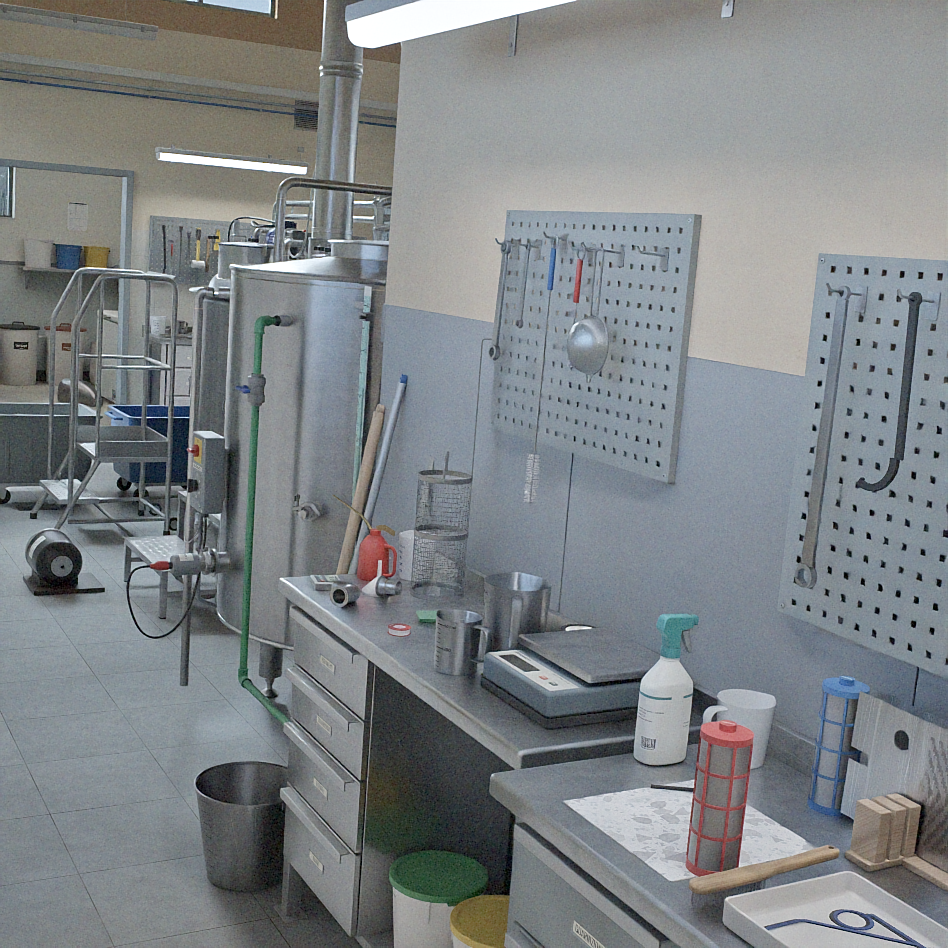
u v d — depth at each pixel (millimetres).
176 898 3458
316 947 3272
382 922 3016
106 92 9943
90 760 4302
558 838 1971
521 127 3080
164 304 10493
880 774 2000
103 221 14171
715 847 1824
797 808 2103
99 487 8736
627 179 2711
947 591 1972
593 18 2810
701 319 2507
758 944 1645
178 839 3794
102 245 14212
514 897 2139
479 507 3286
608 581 2794
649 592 2666
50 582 6195
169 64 10166
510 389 3108
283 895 3417
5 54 9553
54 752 4344
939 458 1982
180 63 10205
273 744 4561
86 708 4759
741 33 2392
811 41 2234
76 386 7663
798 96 2264
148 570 6732
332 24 6288
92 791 4069
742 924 1672
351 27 3080
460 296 3357
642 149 2664
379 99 11041
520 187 3088
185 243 10463
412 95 3583
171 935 3275
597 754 2337
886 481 2009
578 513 2892
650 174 2641
